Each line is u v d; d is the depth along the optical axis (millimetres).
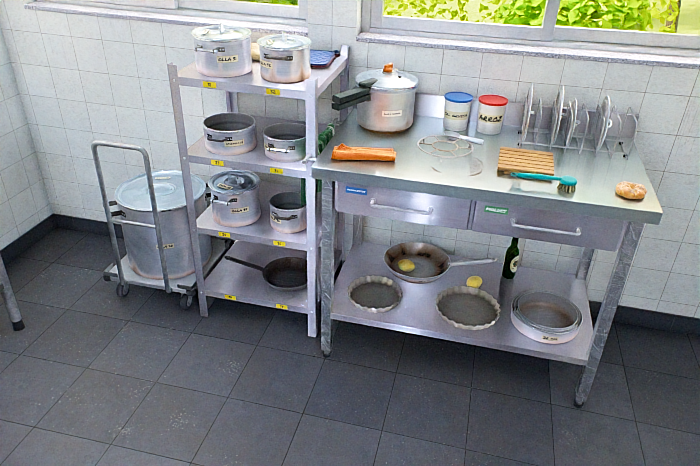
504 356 2518
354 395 2308
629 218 1829
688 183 2355
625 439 2172
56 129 2966
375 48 2382
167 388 2315
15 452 2059
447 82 2380
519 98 2344
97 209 3165
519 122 2367
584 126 2315
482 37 2345
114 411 2215
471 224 2020
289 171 2203
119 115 2835
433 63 2356
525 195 1873
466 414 2244
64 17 2649
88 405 2237
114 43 2652
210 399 2273
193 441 2108
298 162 2245
